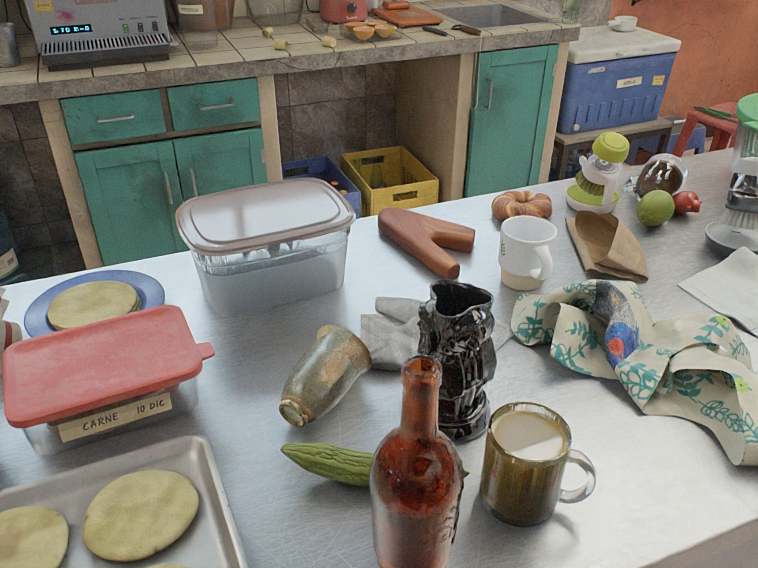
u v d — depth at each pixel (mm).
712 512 666
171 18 2482
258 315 943
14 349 761
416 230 1090
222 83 2099
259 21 2508
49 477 682
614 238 1010
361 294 988
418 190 2698
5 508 663
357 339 787
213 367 849
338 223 919
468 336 670
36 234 2729
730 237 1086
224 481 697
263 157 2273
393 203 2688
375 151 2974
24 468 712
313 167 2911
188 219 934
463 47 2340
